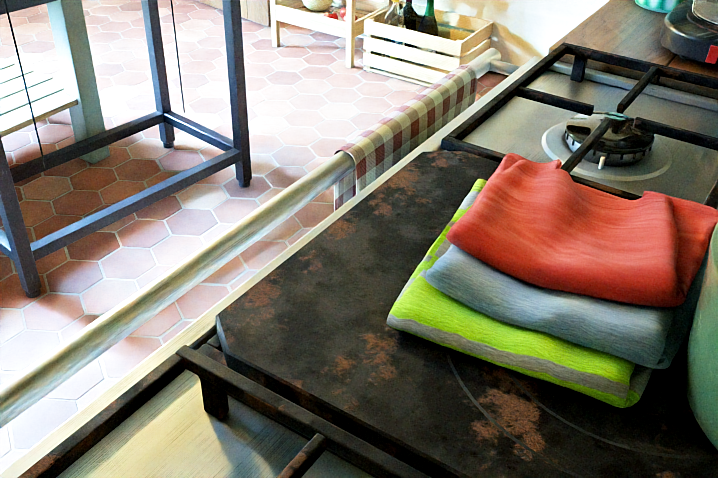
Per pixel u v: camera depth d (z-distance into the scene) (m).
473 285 0.544
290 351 0.531
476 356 0.521
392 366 0.521
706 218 0.658
